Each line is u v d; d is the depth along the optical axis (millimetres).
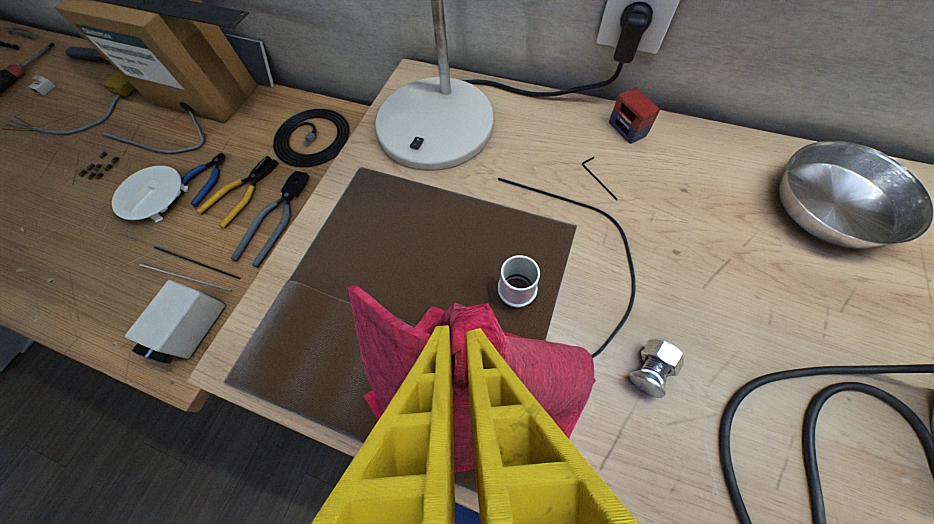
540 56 563
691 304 415
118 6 605
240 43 753
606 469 346
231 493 1130
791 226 454
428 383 74
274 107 770
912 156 501
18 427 1247
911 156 501
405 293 436
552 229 466
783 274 426
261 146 721
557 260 446
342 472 1142
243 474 1152
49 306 584
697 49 479
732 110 532
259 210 650
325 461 1158
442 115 533
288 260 465
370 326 164
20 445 1221
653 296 421
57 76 852
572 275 437
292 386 390
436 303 429
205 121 760
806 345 389
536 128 547
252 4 670
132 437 1216
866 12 392
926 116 455
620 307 417
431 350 88
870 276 420
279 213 645
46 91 823
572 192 492
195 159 713
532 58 570
